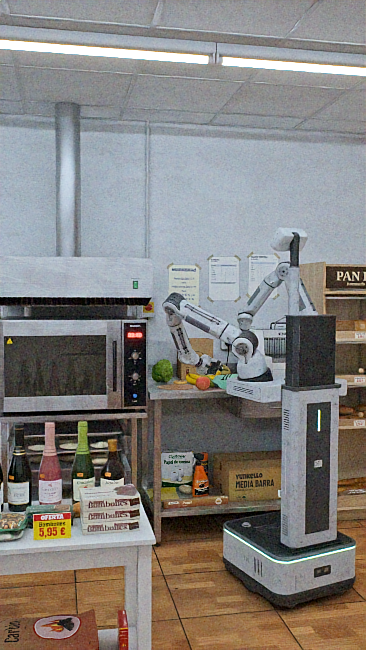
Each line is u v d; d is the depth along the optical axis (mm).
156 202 4261
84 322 3503
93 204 4182
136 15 2623
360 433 4608
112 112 4029
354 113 4028
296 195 4446
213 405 4404
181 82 3450
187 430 4377
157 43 2837
